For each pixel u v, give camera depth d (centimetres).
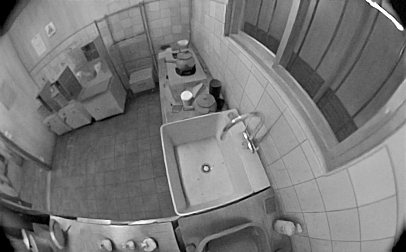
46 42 66.5
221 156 106.5
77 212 104.7
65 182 124.7
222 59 94.4
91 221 51.3
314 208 32.7
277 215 55.8
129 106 206.2
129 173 147.5
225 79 101.3
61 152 151.6
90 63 125.4
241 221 55.9
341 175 22.5
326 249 19.3
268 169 67.8
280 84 49.7
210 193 90.8
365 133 15.3
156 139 174.3
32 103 93.4
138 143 170.4
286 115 46.3
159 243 48.4
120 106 178.8
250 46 65.4
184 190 91.7
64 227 37.9
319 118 34.4
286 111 45.8
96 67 127.4
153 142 171.9
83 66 122.5
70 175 133.0
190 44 181.1
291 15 29.0
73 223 42.9
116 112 183.3
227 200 66.6
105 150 162.1
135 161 156.6
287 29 34.6
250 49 62.9
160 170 152.1
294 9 26.1
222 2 61.7
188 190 91.8
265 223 54.1
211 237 41.1
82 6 68.3
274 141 58.0
